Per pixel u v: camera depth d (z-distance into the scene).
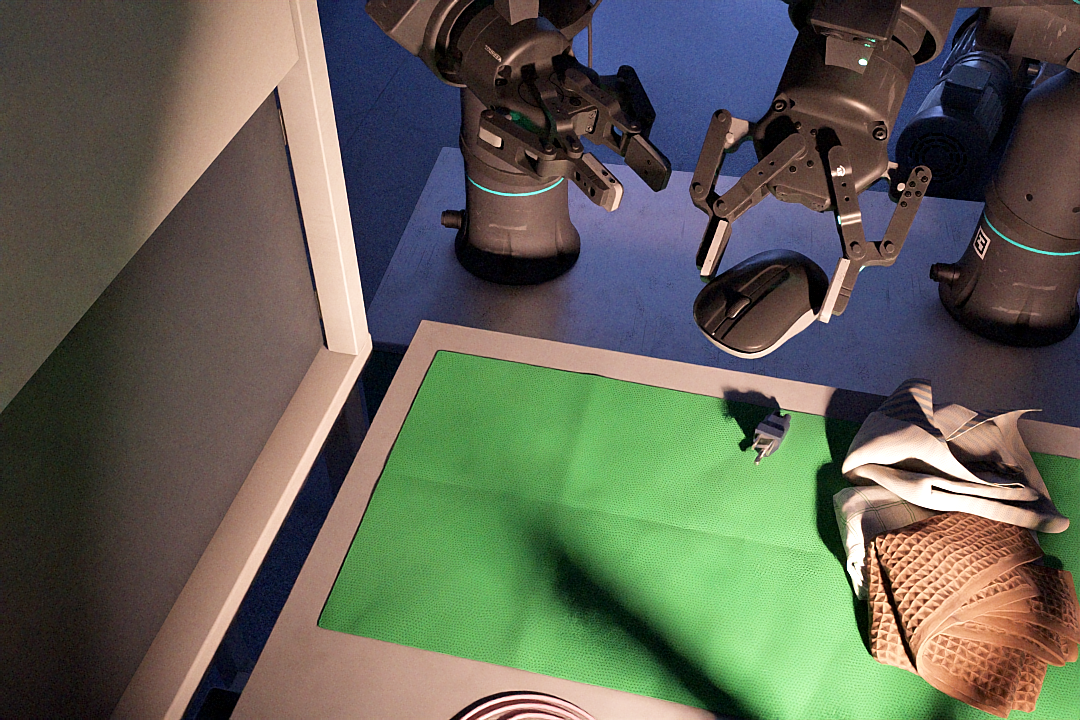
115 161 0.546
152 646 0.735
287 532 1.880
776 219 1.342
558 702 0.703
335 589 0.769
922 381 0.899
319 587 0.772
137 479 0.668
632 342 1.171
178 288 0.679
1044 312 1.152
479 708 0.699
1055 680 0.718
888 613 0.729
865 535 0.771
